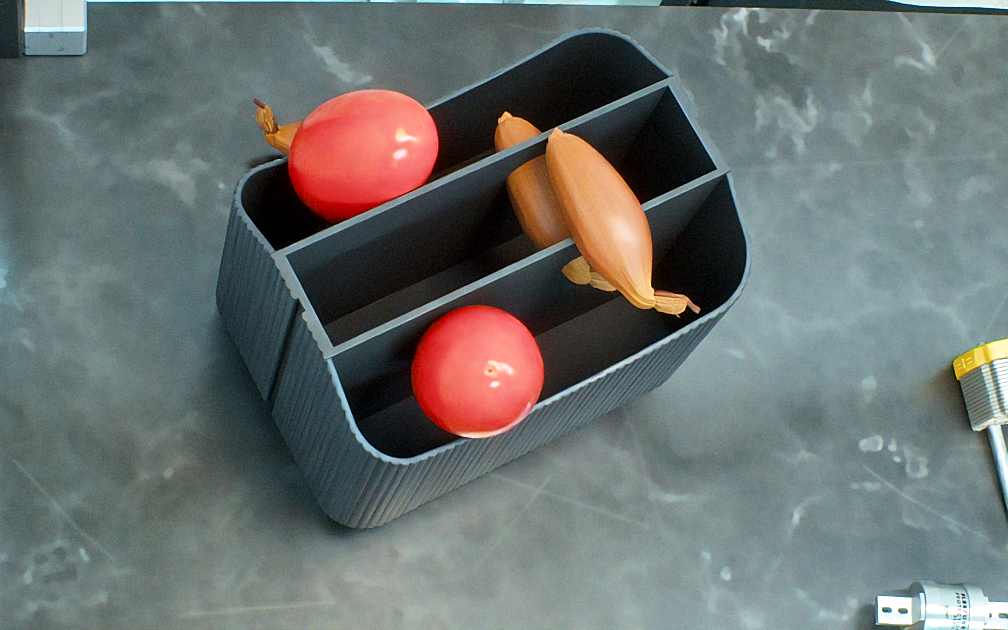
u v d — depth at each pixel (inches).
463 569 36.29
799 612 37.17
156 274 36.99
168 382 36.39
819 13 41.35
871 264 39.72
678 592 36.87
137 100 38.01
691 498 37.49
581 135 33.36
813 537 37.69
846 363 38.94
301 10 39.22
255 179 32.93
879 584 37.63
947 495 38.45
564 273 33.22
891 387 38.96
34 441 35.59
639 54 33.95
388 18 39.50
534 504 36.91
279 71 38.72
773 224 39.60
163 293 36.90
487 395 30.34
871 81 41.06
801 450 38.20
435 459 32.26
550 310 35.60
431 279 36.56
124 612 34.93
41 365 36.05
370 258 33.61
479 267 36.80
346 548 36.02
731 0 45.41
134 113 37.91
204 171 37.80
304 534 35.96
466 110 35.26
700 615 36.81
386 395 35.09
